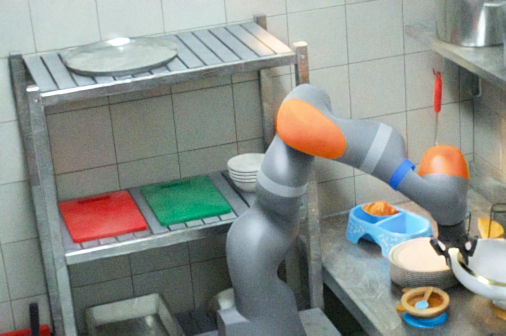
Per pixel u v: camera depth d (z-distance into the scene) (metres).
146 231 3.551
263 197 3.248
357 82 4.020
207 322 4.004
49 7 3.628
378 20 3.968
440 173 3.089
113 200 3.753
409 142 4.156
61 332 3.949
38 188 3.760
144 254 3.996
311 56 3.939
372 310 3.498
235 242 3.300
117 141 3.835
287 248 3.350
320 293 3.743
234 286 3.375
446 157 3.103
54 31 3.657
